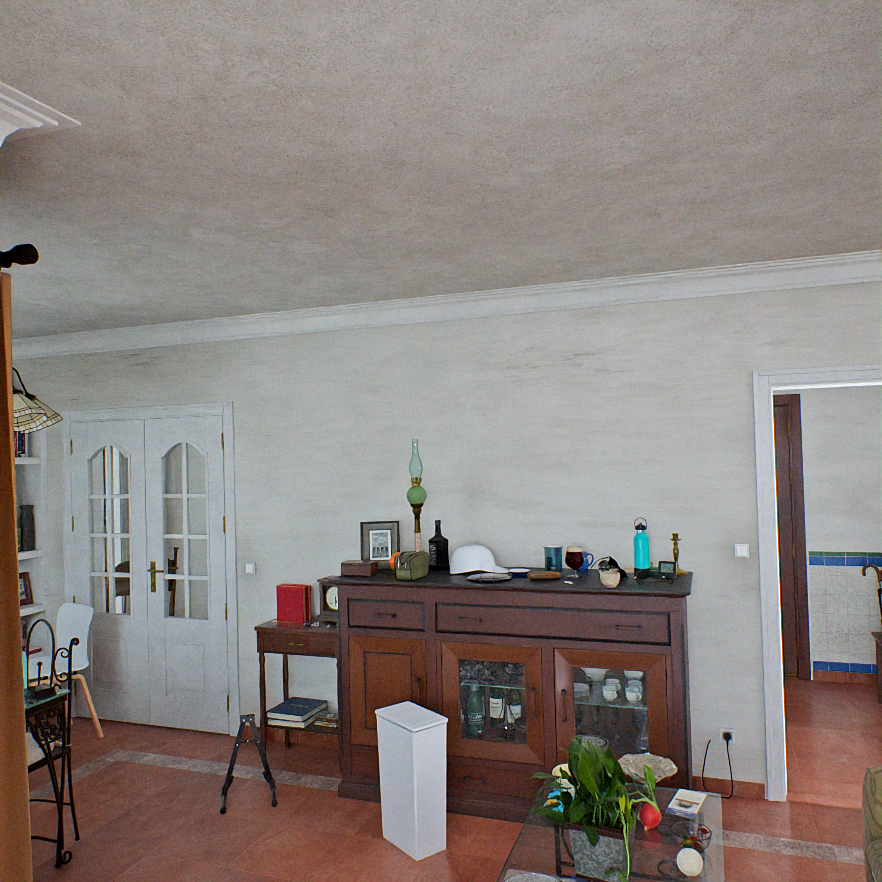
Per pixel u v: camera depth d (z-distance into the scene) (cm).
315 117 193.9
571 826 224.9
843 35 161.7
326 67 169.2
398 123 198.7
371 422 443.5
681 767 329.6
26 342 523.9
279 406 464.7
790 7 150.8
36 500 523.8
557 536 405.4
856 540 544.5
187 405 485.9
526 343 412.4
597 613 342.7
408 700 375.1
